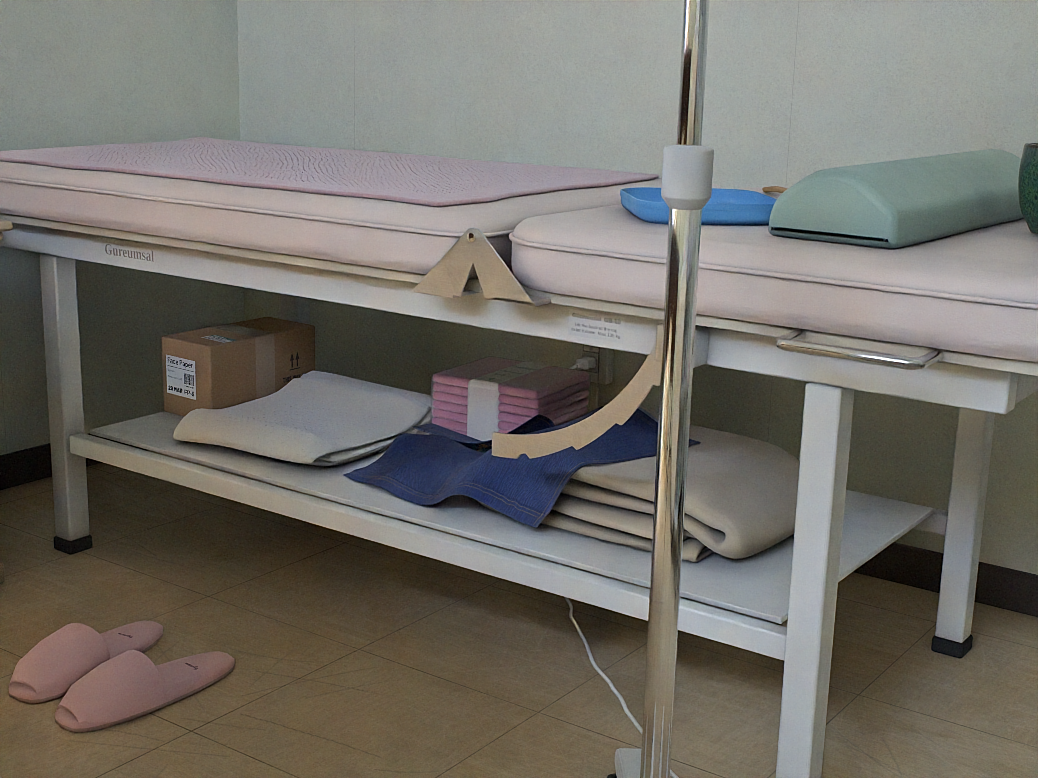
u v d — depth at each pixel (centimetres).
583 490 178.9
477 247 158.2
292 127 282.0
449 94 257.4
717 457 185.9
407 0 259.1
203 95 281.3
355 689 181.0
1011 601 212.0
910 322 131.3
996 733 173.7
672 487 119.8
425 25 257.8
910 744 170.3
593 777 160.7
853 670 190.4
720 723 174.4
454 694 180.4
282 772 160.0
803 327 138.7
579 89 240.9
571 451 181.3
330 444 204.9
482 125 254.3
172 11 271.6
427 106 260.9
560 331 161.6
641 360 243.6
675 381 117.5
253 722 171.6
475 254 158.6
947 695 183.7
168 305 282.6
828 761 165.7
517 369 219.6
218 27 281.7
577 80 240.8
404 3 259.7
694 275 115.7
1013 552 211.2
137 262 203.2
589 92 239.9
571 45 240.3
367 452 209.1
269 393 235.8
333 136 276.0
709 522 168.3
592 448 184.3
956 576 193.0
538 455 164.4
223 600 208.7
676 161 112.7
